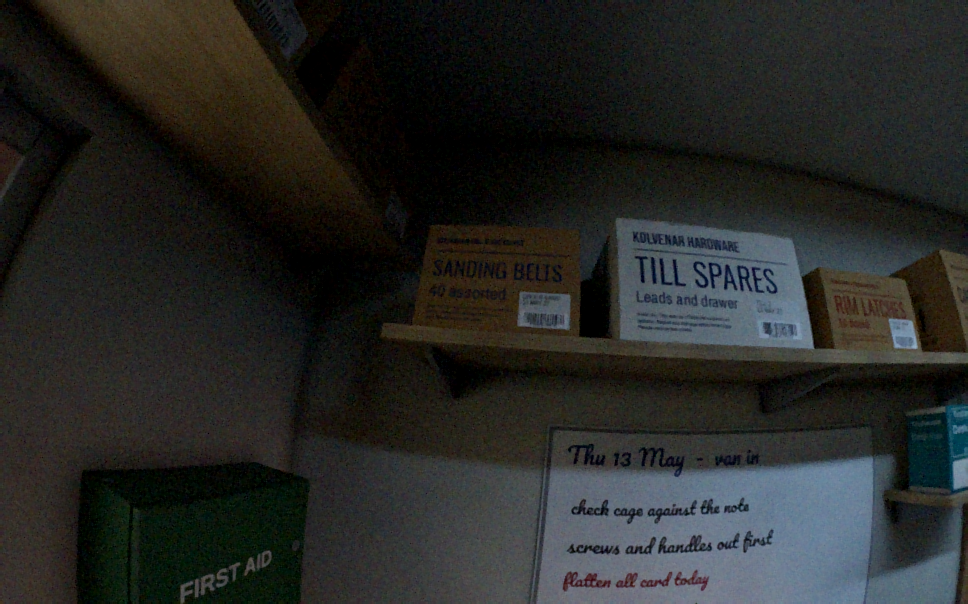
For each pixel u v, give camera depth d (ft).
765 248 1.691
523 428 2.304
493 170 3.064
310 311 2.621
